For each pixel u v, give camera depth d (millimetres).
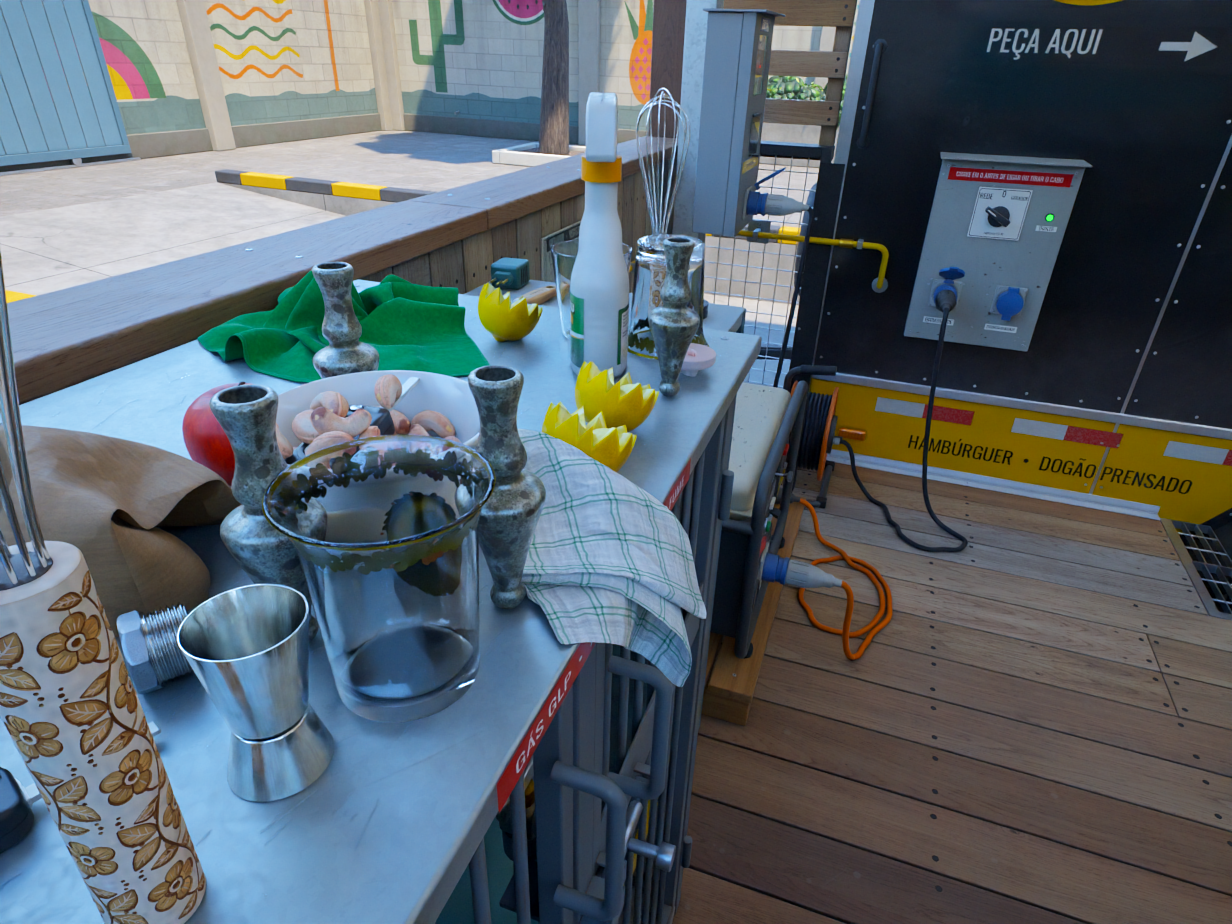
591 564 412
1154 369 2222
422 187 7358
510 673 354
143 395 611
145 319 711
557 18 8499
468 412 458
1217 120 1928
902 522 2311
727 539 1468
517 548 366
